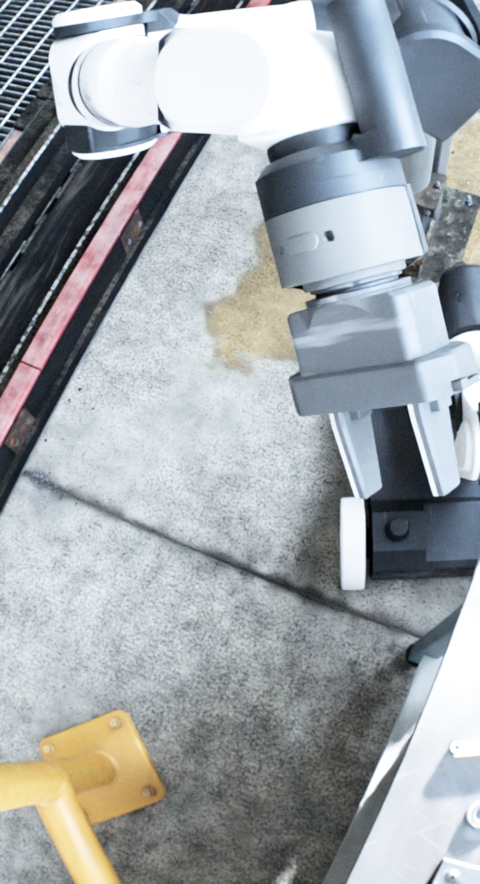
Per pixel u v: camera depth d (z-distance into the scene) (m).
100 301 2.017
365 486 0.483
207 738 1.535
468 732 0.730
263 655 1.616
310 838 1.415
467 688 0.753
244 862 1.395
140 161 2.229
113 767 1.466
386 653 1.601
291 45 0.408
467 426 1.184
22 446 1.843
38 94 2.408
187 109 0.451
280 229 0.440
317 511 1.761
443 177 1.767
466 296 1.587
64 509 1.795
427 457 0.445
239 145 2.269
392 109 0.408
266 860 1.395
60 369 1.925
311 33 0.432
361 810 1.234
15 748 1.530
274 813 1.447
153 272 2.083
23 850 1.409
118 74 0.529
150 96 0.512
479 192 2.141
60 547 1.752
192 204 2.179
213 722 1.551
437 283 1.970
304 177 0.423
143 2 2.482
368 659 1.598
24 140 2.309
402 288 0.432
